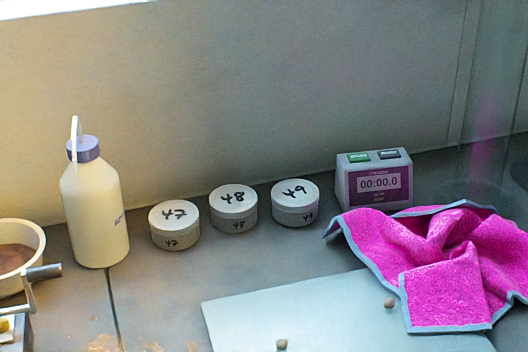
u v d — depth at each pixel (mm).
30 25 864
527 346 821
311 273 925
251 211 986
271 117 1039
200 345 829
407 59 1057
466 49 1080
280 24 964
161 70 947
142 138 992
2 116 914
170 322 860
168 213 973
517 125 1196
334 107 1063
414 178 1094
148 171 1024
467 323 826
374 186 1006
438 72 1087
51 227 1011
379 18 1006
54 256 960
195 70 962
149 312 873
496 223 909
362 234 933
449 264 848
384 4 996
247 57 975
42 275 742
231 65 974
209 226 1007
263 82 1004
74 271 935
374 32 1015
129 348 828
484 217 988
